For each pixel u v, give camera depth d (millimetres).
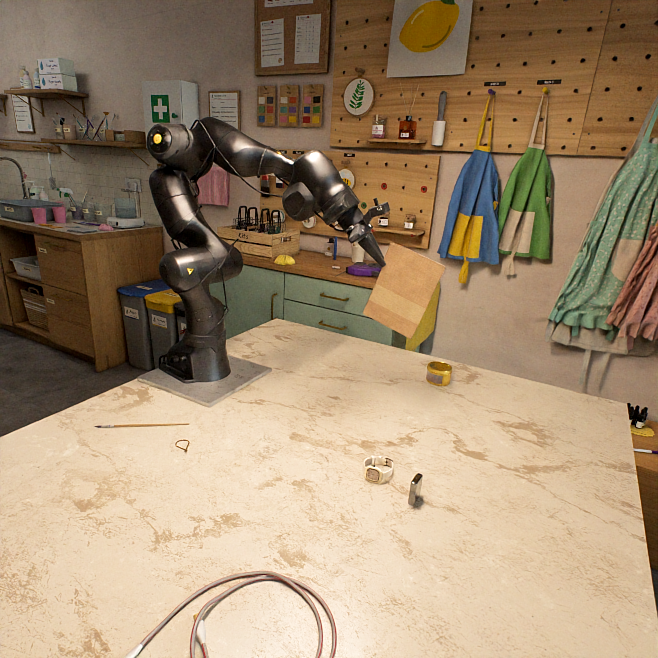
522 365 2224
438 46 1981
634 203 1746
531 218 1972
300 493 938
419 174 2191
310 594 721
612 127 1779
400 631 673
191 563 764
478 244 2091
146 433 1109
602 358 2005
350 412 1256
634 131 1750
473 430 1205
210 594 712
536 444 1160
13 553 765
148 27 2814
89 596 699
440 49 1980
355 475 1002
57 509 862
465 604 721
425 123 2117
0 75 3668
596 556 829
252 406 1257
